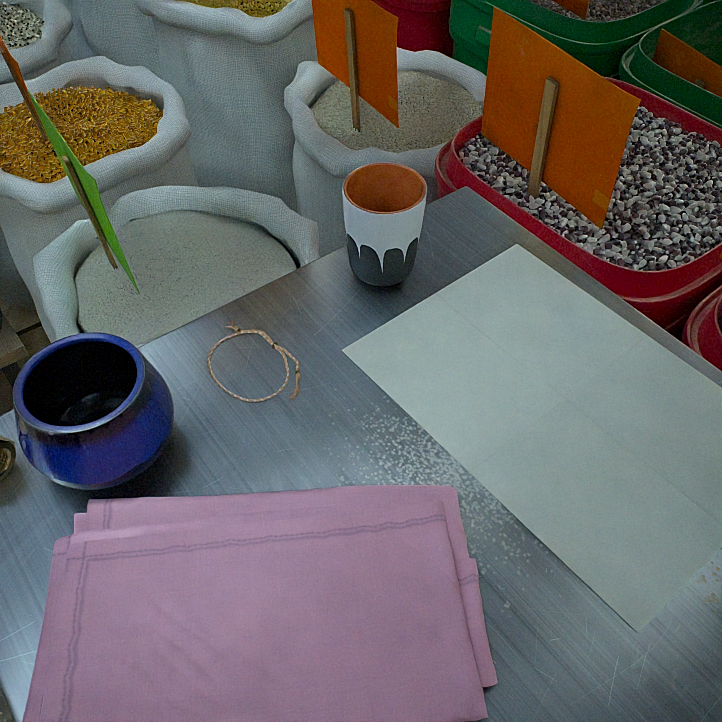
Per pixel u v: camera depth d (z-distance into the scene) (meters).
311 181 1.142
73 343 0.396
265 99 1.257
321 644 0.342
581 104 0.700
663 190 0.827
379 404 0.444
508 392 0.449
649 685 0.340
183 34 1.200
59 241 0.875
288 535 0.380
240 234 0.938
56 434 0.356
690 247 0.777
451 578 0.360
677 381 0.457
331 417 0.437
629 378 0.458
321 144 1.035
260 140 1.310
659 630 0.357
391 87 0.948
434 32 1.413
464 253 0.533
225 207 0.943
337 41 1.010
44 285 0.835
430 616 0.351
